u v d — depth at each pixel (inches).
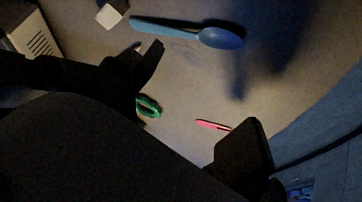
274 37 7.64
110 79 2.54
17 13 15.84
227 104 12.76
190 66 12.15
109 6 10.91
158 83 15.67
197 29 9.92
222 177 3.35
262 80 9.61
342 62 6.08
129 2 11.22
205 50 10.59
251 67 9.50
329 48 6.20
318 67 7.04
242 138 3.69
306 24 6.34
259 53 8.66
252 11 7.53
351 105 38.99
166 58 12.94
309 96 8.28
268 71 9.00
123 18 12.46
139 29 11.96
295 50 7.35
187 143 21.89
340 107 42.07
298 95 8.71
